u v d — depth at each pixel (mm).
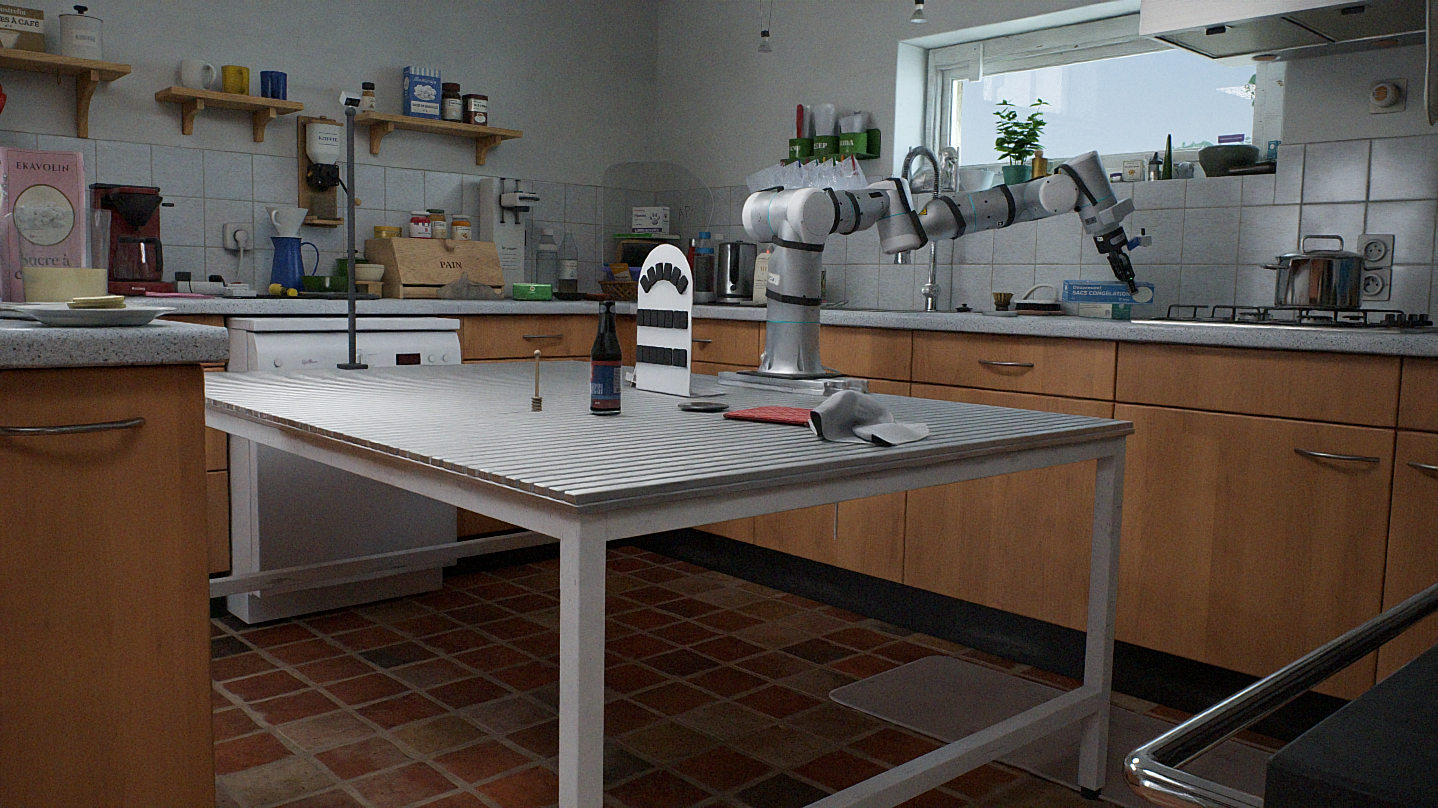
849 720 2488
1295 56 2783
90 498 1214
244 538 3012
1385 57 2673
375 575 3178
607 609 3301
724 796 2103
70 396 1192
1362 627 630
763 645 3005
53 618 1200
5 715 1176
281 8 3625
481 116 4013
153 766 1284
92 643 1228
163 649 1280
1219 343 2389
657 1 4661
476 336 3543
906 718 2491
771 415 1938
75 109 3250
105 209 3130
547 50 4321
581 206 4483
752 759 2269
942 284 3660
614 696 2603
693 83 4528
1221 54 2808
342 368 2863
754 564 3623
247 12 3554
